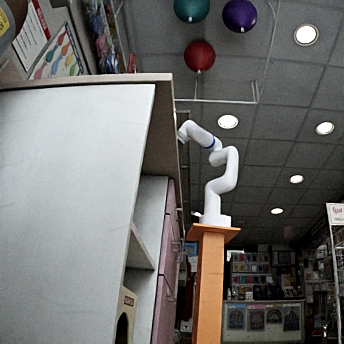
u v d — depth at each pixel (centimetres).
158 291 87.4
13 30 55.0
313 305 522.0
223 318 465.7
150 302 84.5
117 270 46.0
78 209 52.7
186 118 284.3
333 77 241.3
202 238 125.3
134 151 59.2
